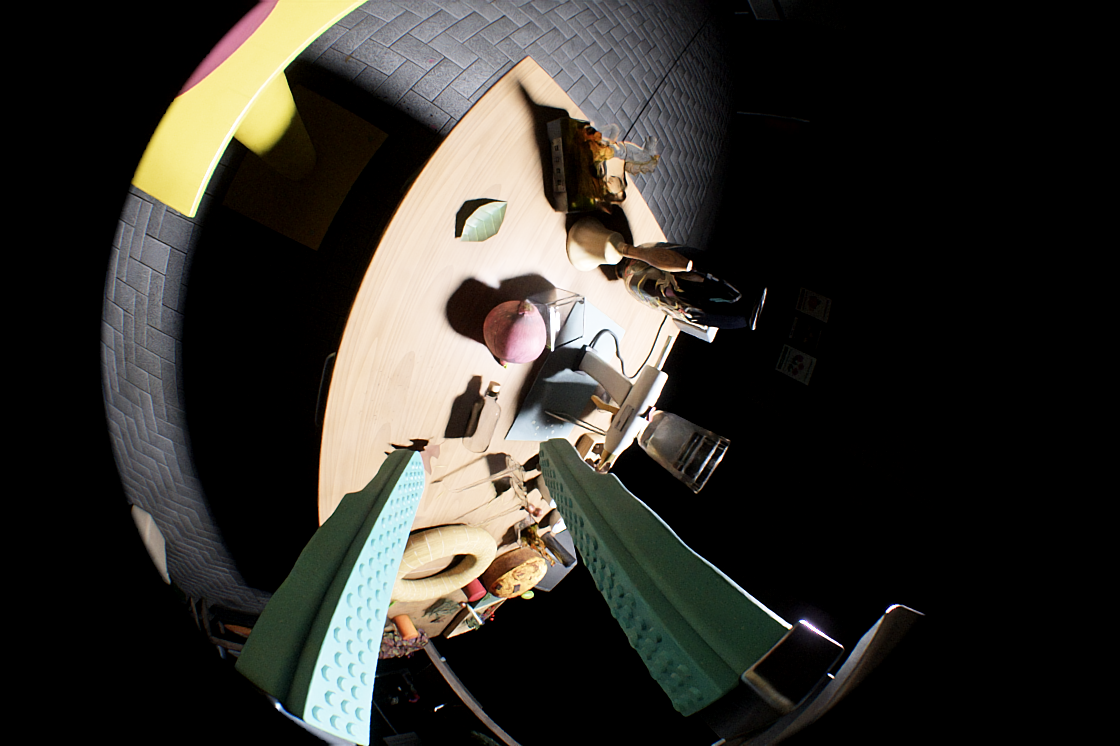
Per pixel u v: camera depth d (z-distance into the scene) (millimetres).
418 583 385
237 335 469
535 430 454
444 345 285
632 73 1055
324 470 220
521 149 243
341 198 600
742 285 269
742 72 1996
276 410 652
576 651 4300
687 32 1058
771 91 3349
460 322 288
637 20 802
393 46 384
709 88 1608
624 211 389
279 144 209
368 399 242
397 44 387
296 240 545
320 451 213
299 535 779
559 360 422
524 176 262
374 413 252
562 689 2493
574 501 58
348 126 483
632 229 419
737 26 1429
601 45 837
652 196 1658
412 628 394
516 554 603
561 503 71
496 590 514
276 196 423
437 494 360
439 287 256
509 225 278
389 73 457
